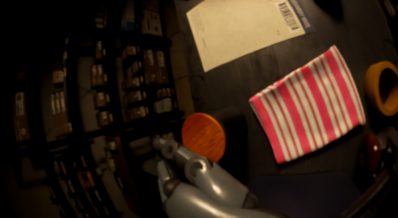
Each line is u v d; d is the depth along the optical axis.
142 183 1.167
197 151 0.255
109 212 0.954
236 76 0.308
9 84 0.342
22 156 0.346
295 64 0.220
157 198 1.242
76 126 1.054
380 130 0.097
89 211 0.813
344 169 0.166
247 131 0.316
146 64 1.367
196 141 0.252
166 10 1.578
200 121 0.237
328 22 0.145
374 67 0.084
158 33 1.483
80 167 0.910
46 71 0.761
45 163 0.602
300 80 0.209
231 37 0.292
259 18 0.239
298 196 0.175
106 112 0.999
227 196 0.077
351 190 0.104
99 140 1.250
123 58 1.263
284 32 0.215
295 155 0.230
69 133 0.730
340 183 0.139
